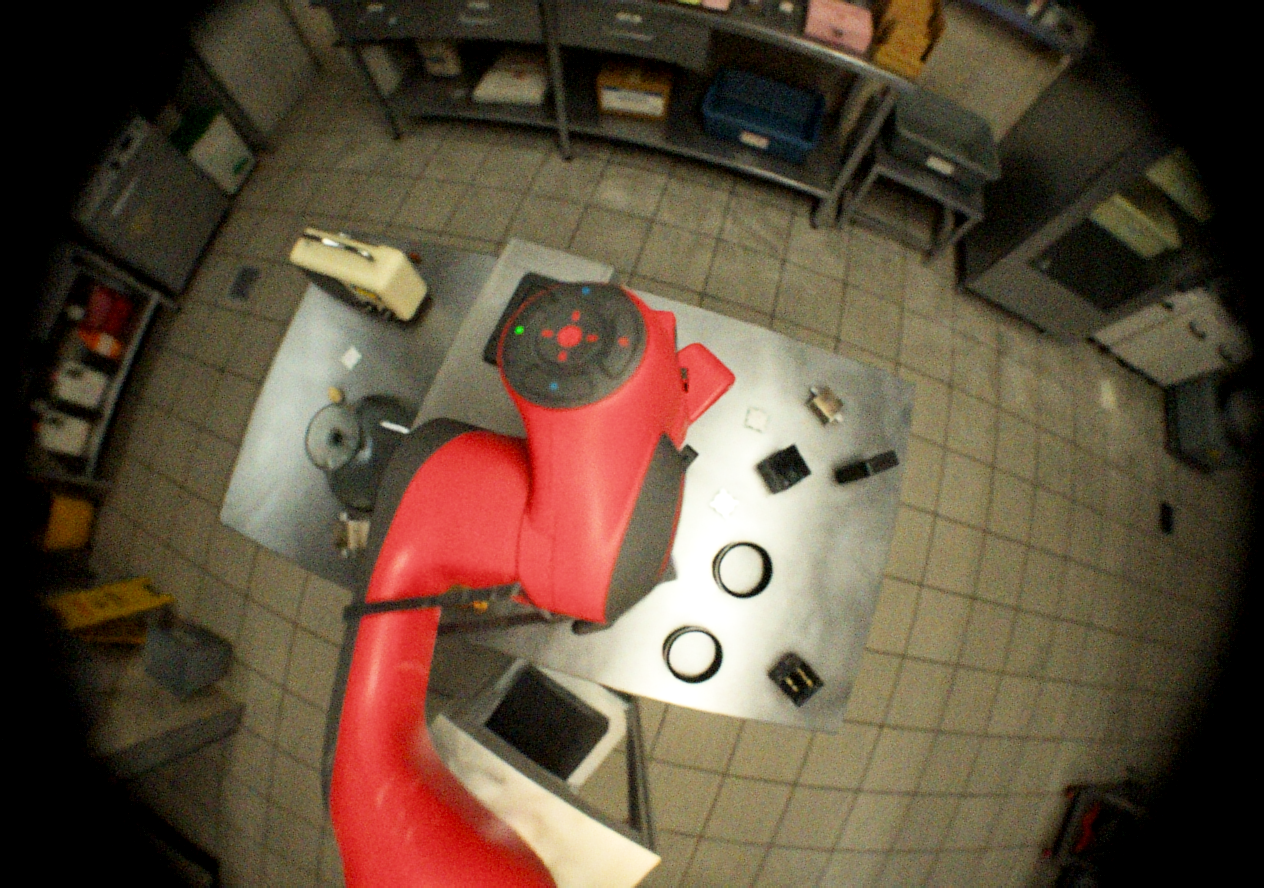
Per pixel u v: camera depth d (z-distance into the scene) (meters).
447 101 1.734
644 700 1.558
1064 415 1.851
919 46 0.947
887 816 1.485
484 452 0.247
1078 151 1.055
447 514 0.232
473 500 0.231
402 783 0.174
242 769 1.383
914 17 0.944
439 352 0.818
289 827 1.351
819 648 0.753
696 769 1.516
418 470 0.239
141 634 1.342
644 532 0.227
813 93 1.633
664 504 0.235
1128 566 1.724
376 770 0.173
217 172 1.681
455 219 1.872
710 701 0.730
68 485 1.452
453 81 1.764
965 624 1.647
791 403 0.829
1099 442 1.839
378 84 1.872
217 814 1.321
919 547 1.699
